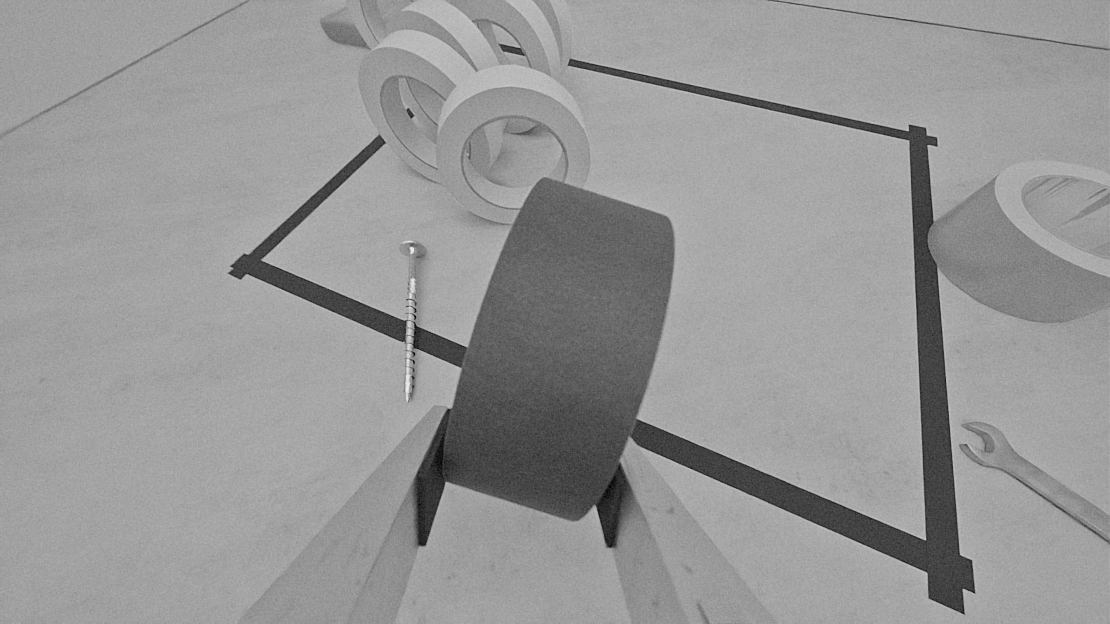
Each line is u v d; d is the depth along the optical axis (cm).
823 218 29.9
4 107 38.7
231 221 31.9
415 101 32.8
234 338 26.1
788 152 34.0
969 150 33.3
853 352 24.2
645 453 21.5
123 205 33.3
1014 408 22.1
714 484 20.6
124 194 34.0
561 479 8.5
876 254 28.0
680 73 41.0
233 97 41.4
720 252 28.5
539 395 7.8
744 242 28.9
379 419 23.0
